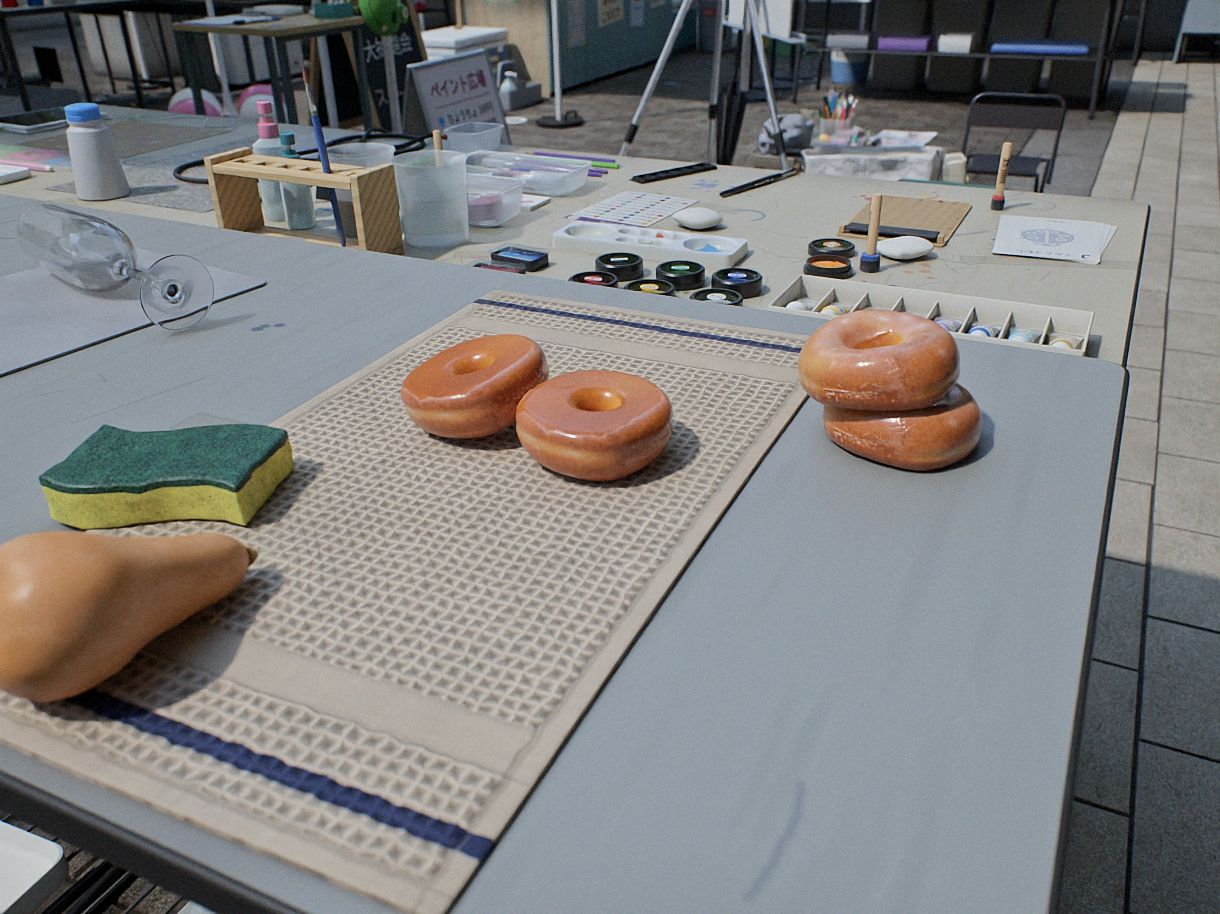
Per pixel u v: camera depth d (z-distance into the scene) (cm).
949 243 110.1
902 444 57.5
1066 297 94.8
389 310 83.0
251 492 53.8
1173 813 131.4
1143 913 118.8
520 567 50.0
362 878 34.3
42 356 74.7
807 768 38.7
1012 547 51.6
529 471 58.5
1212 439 219.7
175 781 38.3
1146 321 280.2
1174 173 423.4
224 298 85.6
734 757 39.3
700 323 78.7
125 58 688.5
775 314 81.0
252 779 38.3
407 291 87.1
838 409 60.1
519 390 60.0
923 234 109.6
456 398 58.7
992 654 44.4
